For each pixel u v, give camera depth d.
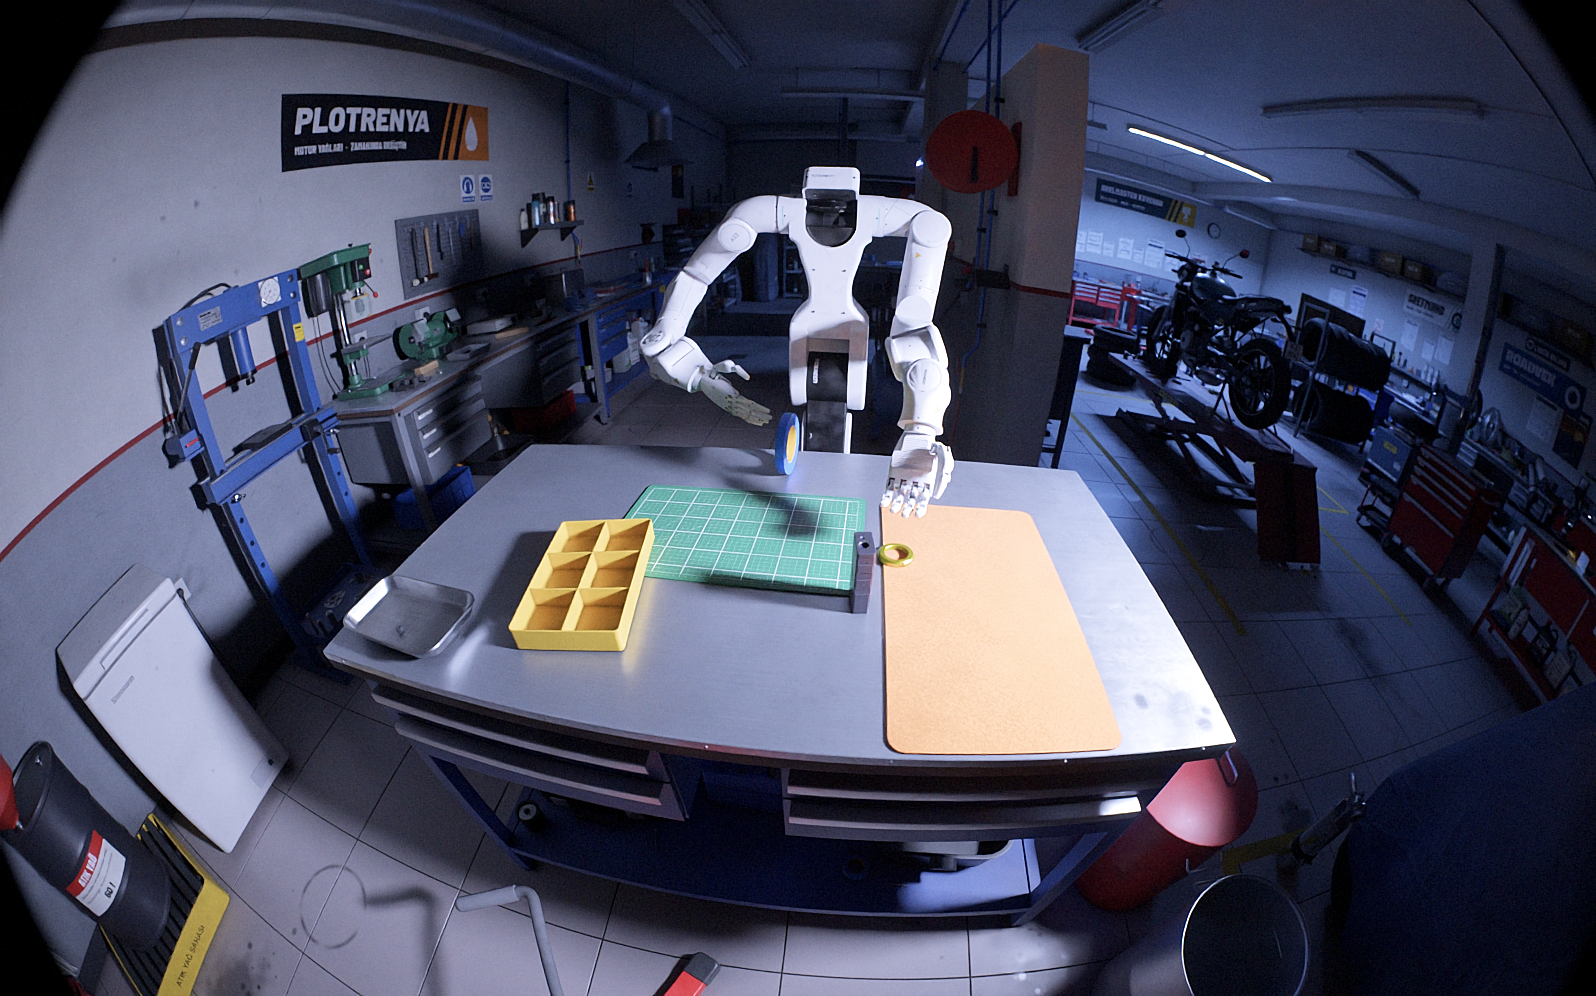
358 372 1.828
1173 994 0.567
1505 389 2.477
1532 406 2.047
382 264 1.942
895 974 0.962
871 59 4.054
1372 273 4.624
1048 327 1.849
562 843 1.056
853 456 1.224
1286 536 2.372
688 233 6.623
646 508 1.005
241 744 0.939
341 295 1.602
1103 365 5.232
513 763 0.694
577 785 0.691
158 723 0.611
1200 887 1.035
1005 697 0.633
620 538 0.906
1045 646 0.709
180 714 0.707
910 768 0.576
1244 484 3.089
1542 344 1.690
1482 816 0.357
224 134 0.713
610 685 0.637
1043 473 1.187
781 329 6.550
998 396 2.132
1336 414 4.134
